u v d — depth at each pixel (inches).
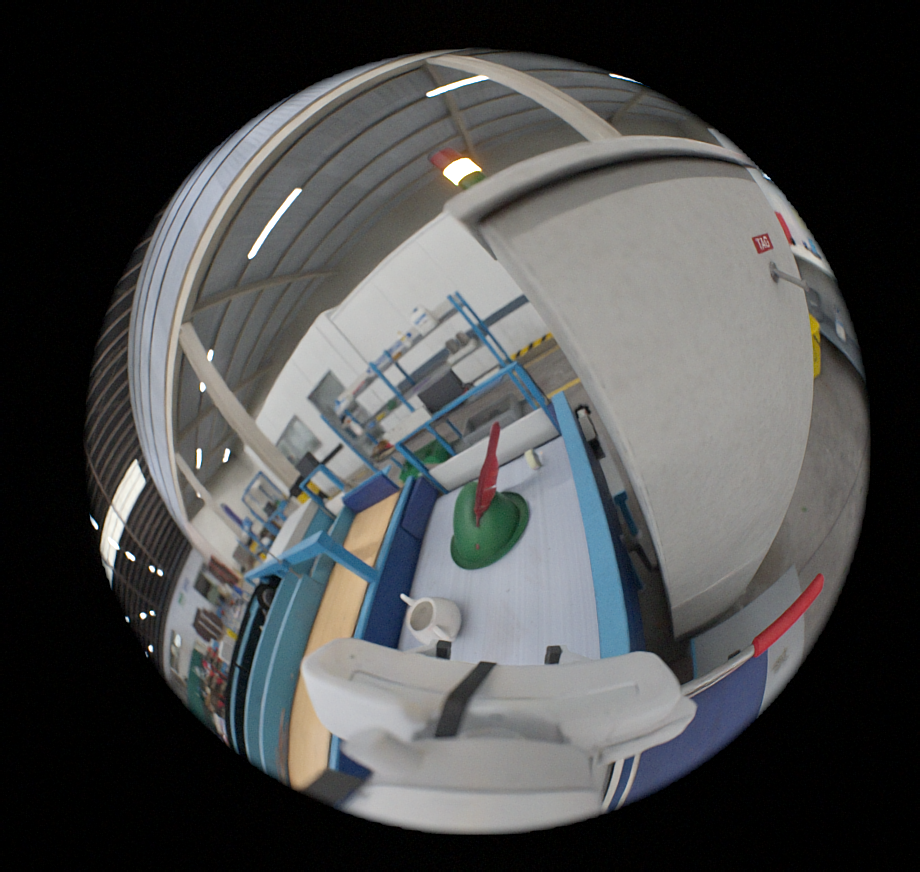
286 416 209.21
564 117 31.01
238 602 135.53
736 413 4.78
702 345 4.10
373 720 2.25
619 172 2.36
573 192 2.91
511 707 2.58
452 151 11.48
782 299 2.37
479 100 61.40
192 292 66.03
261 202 69.81
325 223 165.15
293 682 16.28
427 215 235.38
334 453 226.21
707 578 10.34
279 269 173.93
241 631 24.29
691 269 3.23
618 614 10.37
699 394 4.74
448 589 25.09
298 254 179.32
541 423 33.51
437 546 31.50
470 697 2.84
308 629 23.92
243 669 18.22
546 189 3.00
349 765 6.01
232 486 466.72
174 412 124.47
